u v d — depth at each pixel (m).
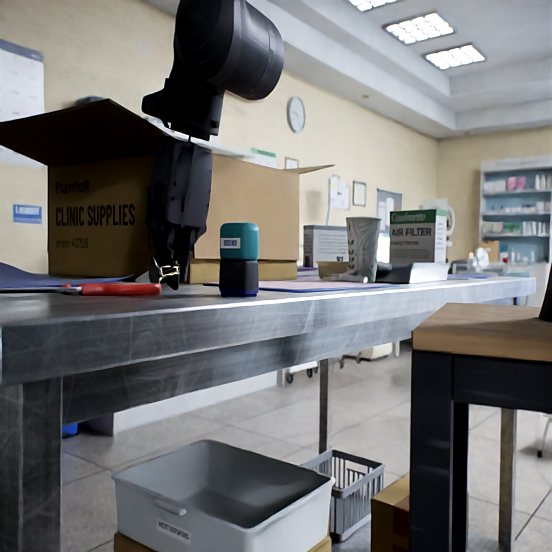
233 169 1.078
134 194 1.085
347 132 6.900
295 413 4.213
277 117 5.768
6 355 0.435
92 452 3.345
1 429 0.502
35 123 1.007
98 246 1.158
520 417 4.307
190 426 3.854
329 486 1.196
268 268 1.186
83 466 3.130
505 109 8.083
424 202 8.667
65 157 1.172
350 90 6.527
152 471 1.316
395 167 7.996
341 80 6.166
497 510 2.709
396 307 0.986
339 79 6.133
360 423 4.011
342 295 0.838
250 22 0.743
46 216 3.795
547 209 8.094
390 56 6.221
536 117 7.836
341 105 6.762
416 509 0.552
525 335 0.527
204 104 0.838
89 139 1.035
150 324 0.544
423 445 0.547
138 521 1.181
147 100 0.887
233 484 1.401
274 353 0.776
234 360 0.709
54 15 3.802
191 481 1.416
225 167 1.059
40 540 0.501
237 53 0.729
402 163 8.172
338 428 3.879
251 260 0.738
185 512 1.082
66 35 3.874
